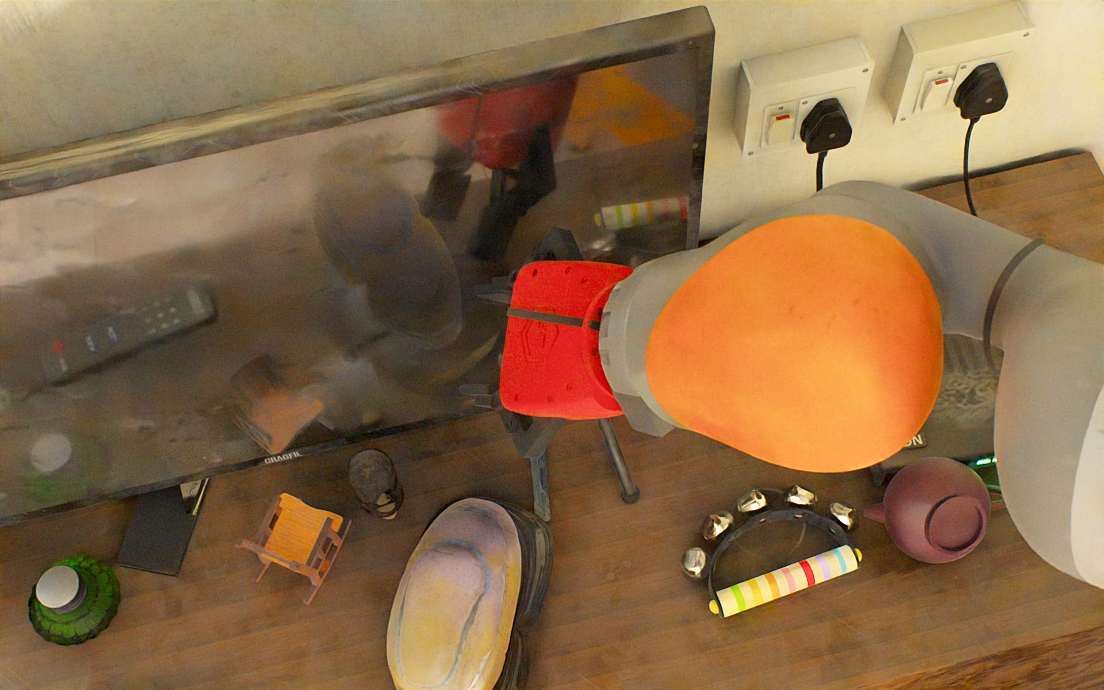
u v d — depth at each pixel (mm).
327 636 1114
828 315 597
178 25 901
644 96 806
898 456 1119
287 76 969
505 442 1190
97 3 868
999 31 1072
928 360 621
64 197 764
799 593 1108
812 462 637
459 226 882
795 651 1085
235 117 759
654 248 964
